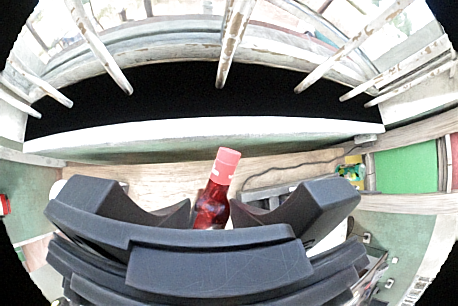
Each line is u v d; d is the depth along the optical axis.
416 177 0.223
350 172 0.389
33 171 0.369
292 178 0.422
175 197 0.344
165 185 0.344
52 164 0.596
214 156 0.697
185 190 0.353
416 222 0.390
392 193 0.330
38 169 0.441
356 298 0.420
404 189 0.273
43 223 0.333
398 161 0.317
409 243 0.374
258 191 0.337
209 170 0.375
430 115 0.156
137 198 0.319
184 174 0.360
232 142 0.363
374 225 0.881
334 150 0.485
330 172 0.462
